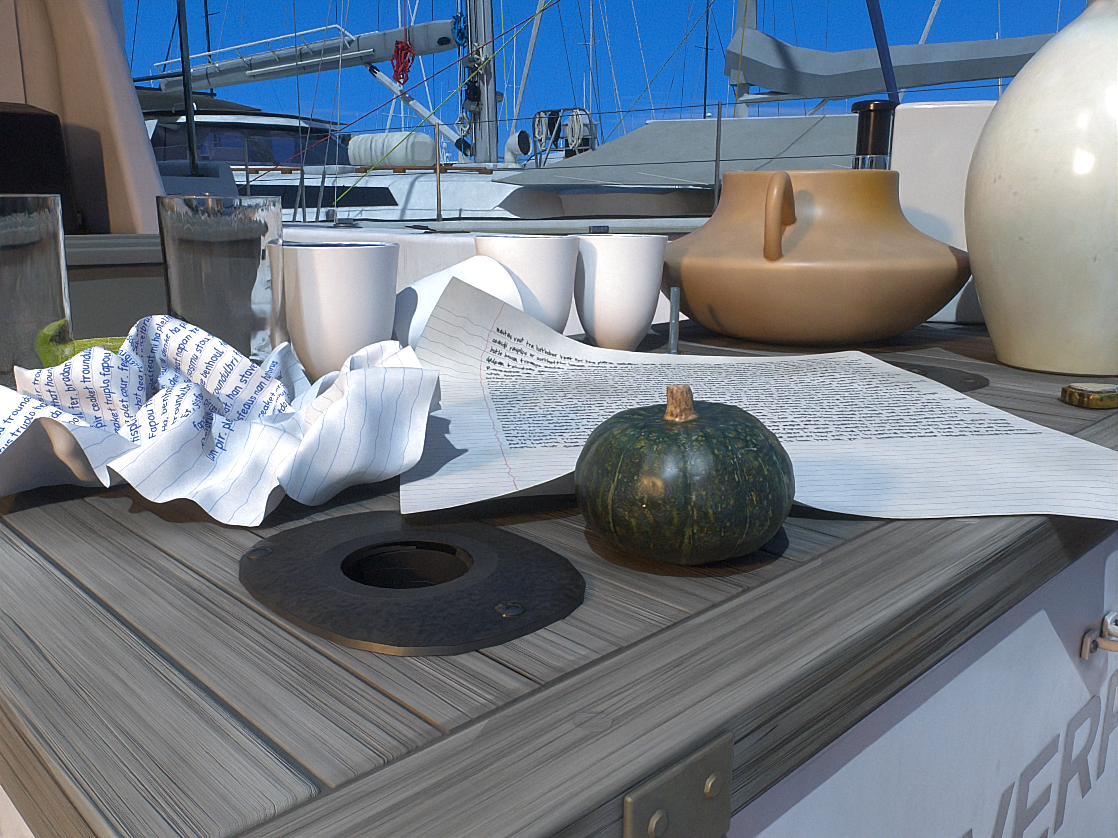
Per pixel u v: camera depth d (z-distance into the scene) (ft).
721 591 0.976
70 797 0.647
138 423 1.247
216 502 1.161
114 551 1.086
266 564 1.012
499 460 1.447
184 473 1.181
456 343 2.104
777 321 2.441
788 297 2.362
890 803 1.131
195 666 0.819
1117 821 2.023
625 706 0.752
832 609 0.932
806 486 1.330
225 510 1.162
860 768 1.055
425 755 0.685
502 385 2.035
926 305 2.439
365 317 1.913
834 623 0.901
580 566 1.041
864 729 1.045
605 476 0.990
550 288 2.260
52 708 0.747
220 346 1.476
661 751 0.694
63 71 9.112
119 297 4.284
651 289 2.416
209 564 1.045
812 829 0.994
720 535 0.956
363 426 1.243
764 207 2.520
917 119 3.020
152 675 0.799
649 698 0.764
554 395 1.930
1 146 7.794
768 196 2.278
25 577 1.006
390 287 1.954
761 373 2.176
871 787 1.084
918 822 1.206
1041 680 1.477
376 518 1.159
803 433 1.632
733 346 2.632
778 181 2.280
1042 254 2.099
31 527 1.165
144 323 1.483
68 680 0.791
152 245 5.068
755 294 2.393
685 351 2.540
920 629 0.984
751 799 0.792
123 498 1.275
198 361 1.475
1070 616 1.531
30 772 0.721
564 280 2.283
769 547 1.102
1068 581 1.493
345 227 9.010
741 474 0.961
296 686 0.786
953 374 2.136
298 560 1.021
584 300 2.433
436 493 1.263
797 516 1.207
